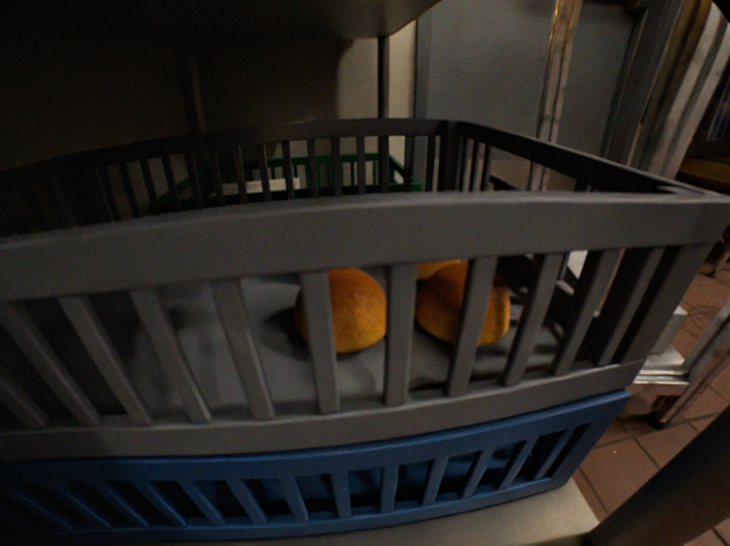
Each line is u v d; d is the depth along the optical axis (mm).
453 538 264
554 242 135
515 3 1031
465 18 1049
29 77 404
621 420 596
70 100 484
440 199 119
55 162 365
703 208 137
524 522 270
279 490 300
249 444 181
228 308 132
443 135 470
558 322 279
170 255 114
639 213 133
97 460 177
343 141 1161
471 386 191
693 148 1316
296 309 256
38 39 418
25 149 399
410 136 471
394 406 181
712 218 141
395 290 139
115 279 115
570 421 216
